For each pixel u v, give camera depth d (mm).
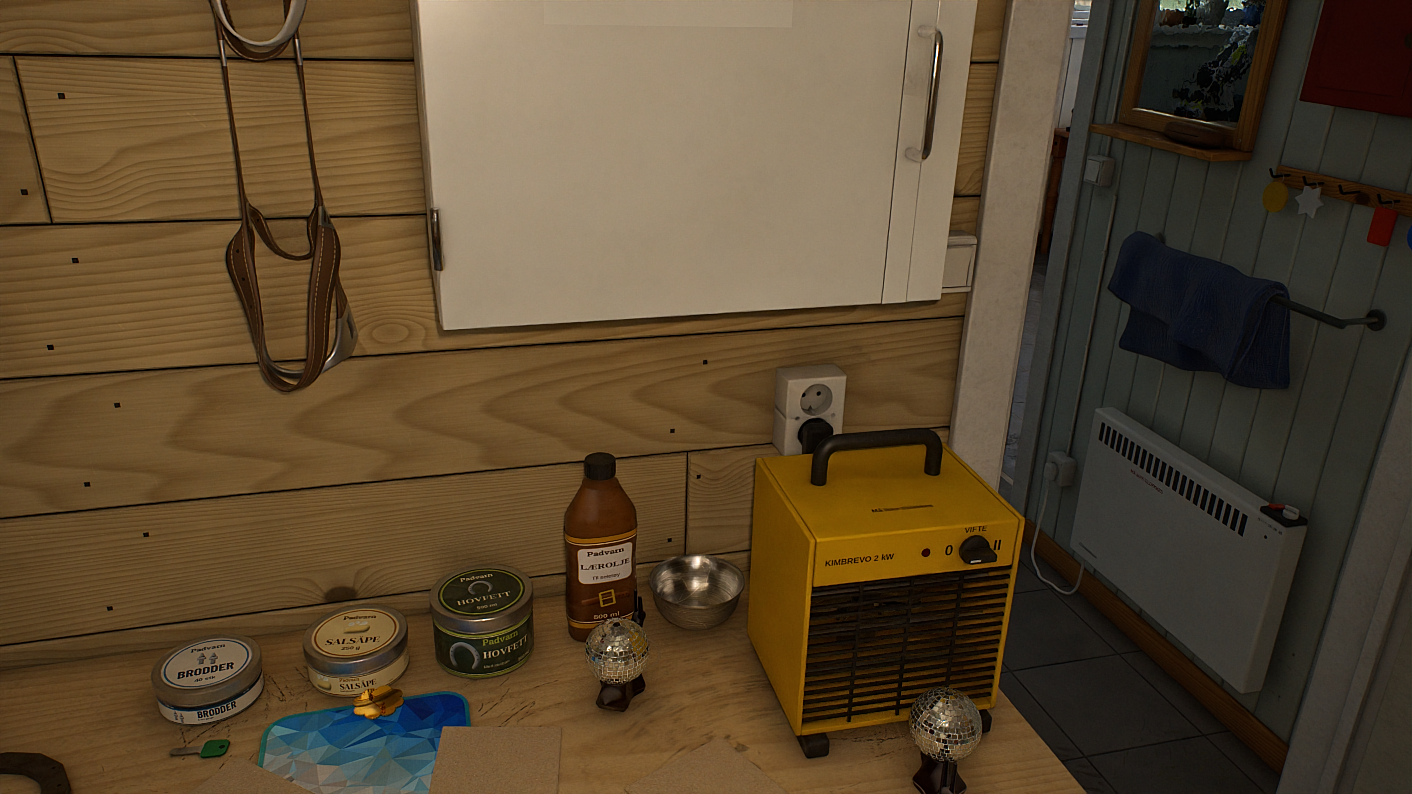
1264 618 2156
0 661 1101
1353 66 1855
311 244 997
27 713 1041
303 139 987
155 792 949
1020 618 2746
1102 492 2615
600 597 1142
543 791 953
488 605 1097
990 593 1033
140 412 1043
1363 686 1817
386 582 1186
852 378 1251
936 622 994
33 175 940
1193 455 2420
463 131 815
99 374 1022
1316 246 2054
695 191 884
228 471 1089
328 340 973
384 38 973
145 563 1103
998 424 1316
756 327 1190
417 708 1053
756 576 1101
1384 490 1757
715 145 874
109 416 1036
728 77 855
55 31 904
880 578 956
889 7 870
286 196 1002
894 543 944
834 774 988
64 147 938
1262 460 2226
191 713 1021
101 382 1022
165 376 1036
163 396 1043
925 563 961
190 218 988
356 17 961
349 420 1103
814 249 935
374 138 1004
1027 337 4837
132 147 952
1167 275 2269
